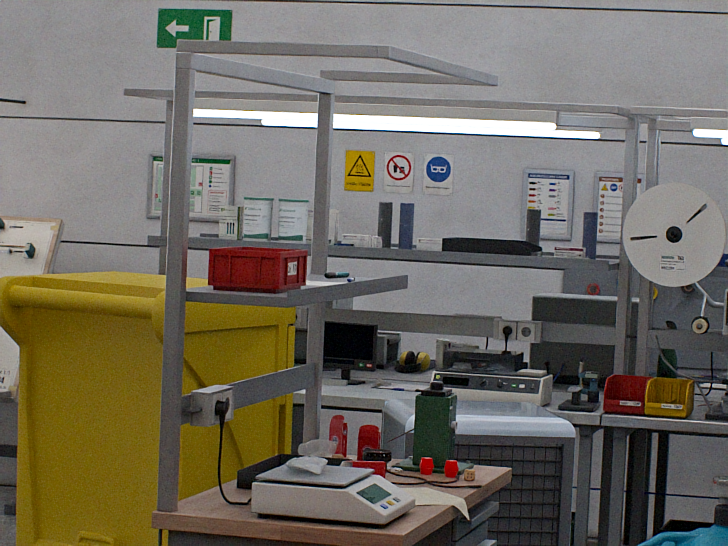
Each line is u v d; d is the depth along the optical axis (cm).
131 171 1101.1
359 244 883.9
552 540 681.6
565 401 800.1
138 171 1100.1
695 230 785.9
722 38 1021.6
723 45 1021.5
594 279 1039.2
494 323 855.0
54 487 743.1
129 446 722.8
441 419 607.1
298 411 933.0
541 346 893.3
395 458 692.6
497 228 1052.6
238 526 507.4
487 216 1053.7
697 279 786.2
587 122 847.0
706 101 1024.4
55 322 740.6
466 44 1054.1
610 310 885.4
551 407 795.9
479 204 1054.6
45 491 745.7
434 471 603.9
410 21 1061.0
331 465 592.6
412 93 1061.8
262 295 511.6
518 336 852.5
